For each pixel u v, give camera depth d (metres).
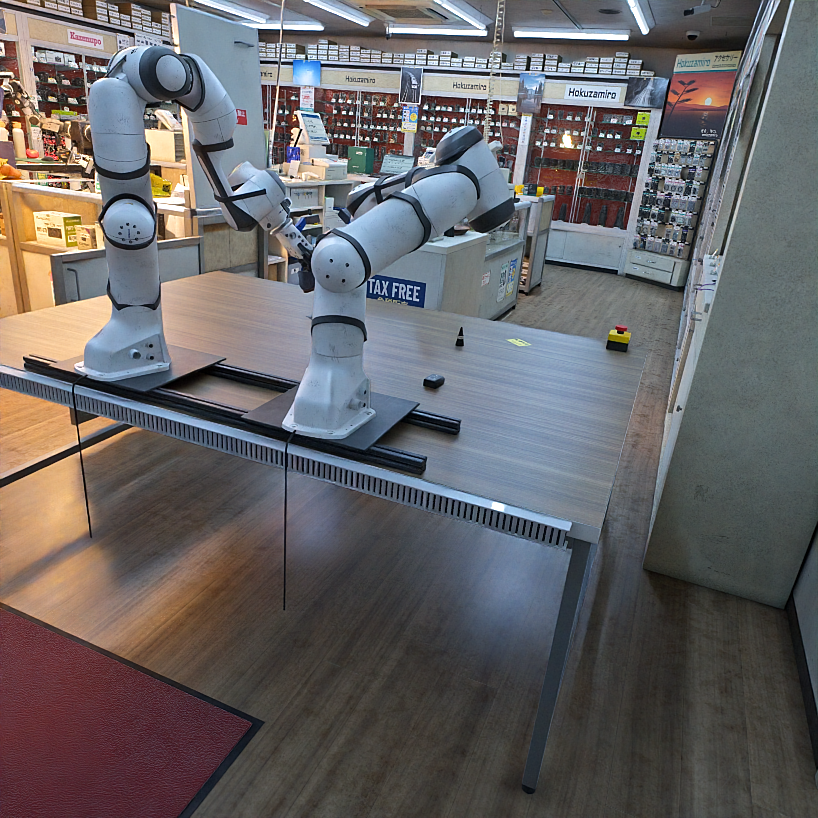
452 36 7.951
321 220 5.665
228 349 1.879
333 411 1.310
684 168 7.053
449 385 1.757
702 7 4.683
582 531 1.161
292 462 1.332
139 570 2.023
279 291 2.598
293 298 2.510
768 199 1.763
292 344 1.974
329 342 1.331
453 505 1.216
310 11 7.151
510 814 1.385
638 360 2.129
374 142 9.017
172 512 2.336
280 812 1.346
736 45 6.857
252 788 1.390
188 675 1.658
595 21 6.296
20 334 1.845
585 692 1.718
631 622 1.993
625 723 1.635
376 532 2.329
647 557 2.241
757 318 1.867
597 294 6.698
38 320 1.980
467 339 2.187
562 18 6.298
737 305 1.877
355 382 1.366
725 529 2.103
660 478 2.689
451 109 8.135
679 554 2.192
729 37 6.473
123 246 1.397
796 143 1.698
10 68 6.194
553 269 7.901
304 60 8.558
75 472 2.536
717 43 6.843
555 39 7.499
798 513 1.998
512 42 7.952
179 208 3.102
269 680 1.665
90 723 1.493
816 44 1.617
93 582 1.954
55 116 6.582
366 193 1.597
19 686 1.571
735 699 1.740
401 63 8.122
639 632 1.954
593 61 7.287
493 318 5.121
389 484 1.253
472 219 1.346
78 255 2.509
